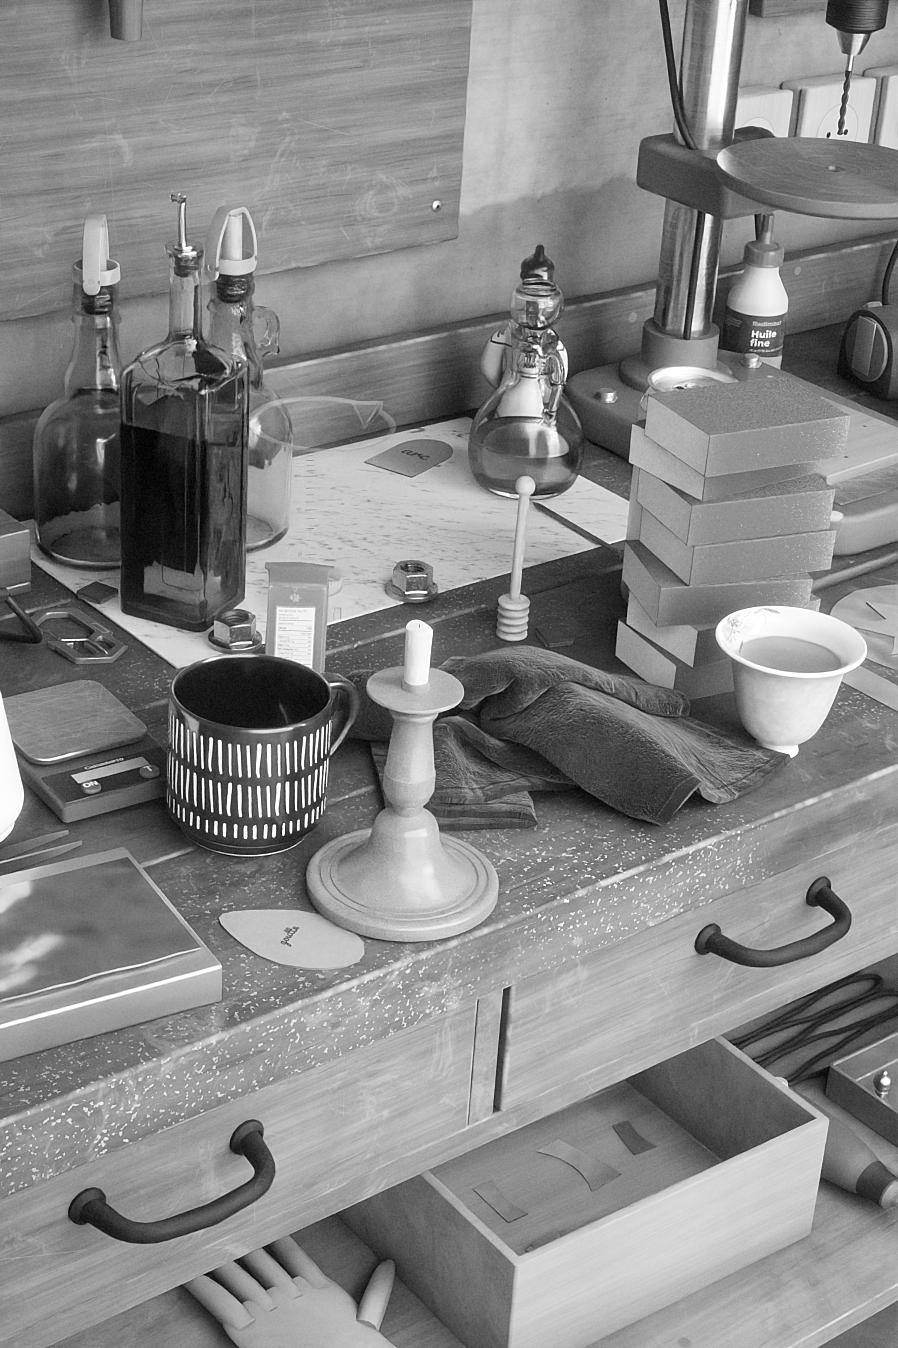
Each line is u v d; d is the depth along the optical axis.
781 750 1.393
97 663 1.451
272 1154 1.255
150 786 1.303
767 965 1.407
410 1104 1.311
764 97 1.915
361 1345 1.781
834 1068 2.101
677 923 1.400
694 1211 1.835
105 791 1.291
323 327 1.768
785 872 1.450
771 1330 1.852
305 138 1.666
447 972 1.213
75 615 1.498
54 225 1.567
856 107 1.988
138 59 1.556
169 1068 1.113
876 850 1.504
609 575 1.609
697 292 1.807
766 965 1.407
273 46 1.618
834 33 1.985
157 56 1.564
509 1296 1.743
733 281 1.993
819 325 2.086
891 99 2.012
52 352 1.627
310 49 1.638
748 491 1.415
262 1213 1.269
